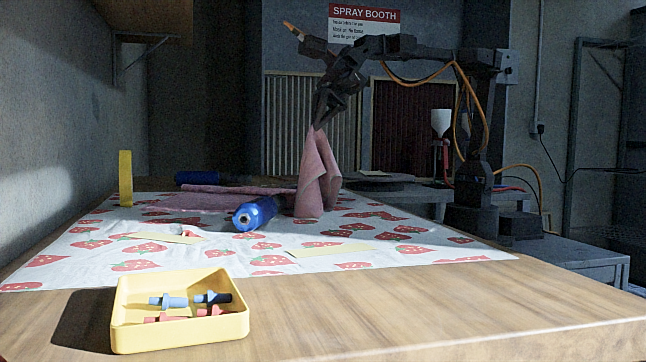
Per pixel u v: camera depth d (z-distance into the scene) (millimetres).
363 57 914
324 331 376
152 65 2408
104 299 437
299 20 2352
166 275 455
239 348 344
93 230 728
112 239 672
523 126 3059
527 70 3023
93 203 999
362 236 720
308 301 443
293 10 2338
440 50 1021
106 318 393
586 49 3134
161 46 2411
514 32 2968
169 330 336
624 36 3211
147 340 331
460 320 403
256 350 341
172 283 458
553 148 3142
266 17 2306
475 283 504
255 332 372
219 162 2552
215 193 1154
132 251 609
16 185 585
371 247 647
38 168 671
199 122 2502
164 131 2458
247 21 2387
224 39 2492
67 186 830
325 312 416
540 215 1176
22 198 605
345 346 350
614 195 3330
